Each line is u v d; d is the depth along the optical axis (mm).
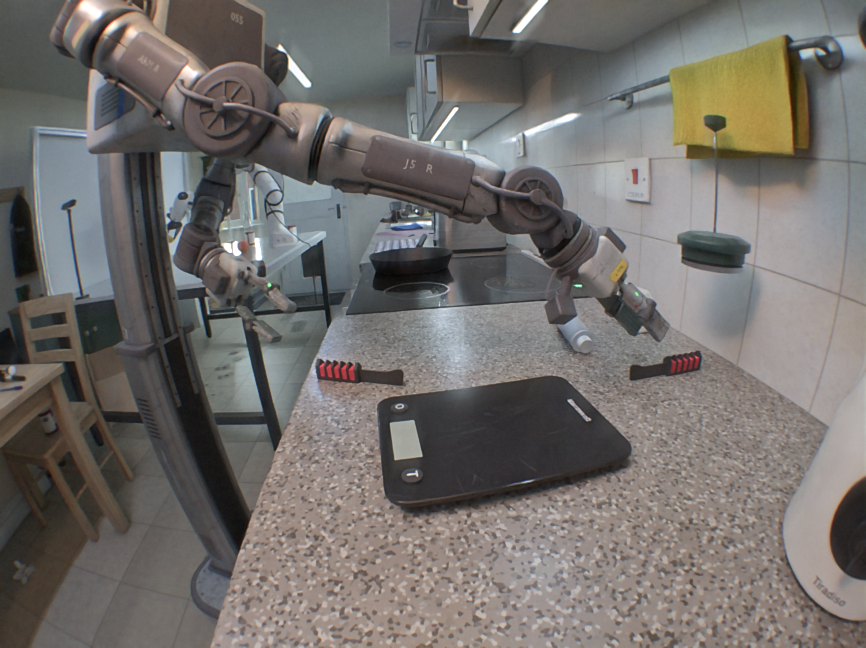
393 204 4422
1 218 1265
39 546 817
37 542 831
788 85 251
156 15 318
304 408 439
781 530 192
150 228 584
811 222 304
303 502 291
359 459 349
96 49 242
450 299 858
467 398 418
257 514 272
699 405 385
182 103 289
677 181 560
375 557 238
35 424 998
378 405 410
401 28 906
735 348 465
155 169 570
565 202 1044
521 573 219
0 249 1287
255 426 1951
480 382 489
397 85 3726
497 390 431
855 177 224
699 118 424
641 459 316
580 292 435
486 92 1218
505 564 228
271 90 300
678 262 592
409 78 3493
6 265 1355
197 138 297
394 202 4406
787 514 186
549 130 1075
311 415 425
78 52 234
